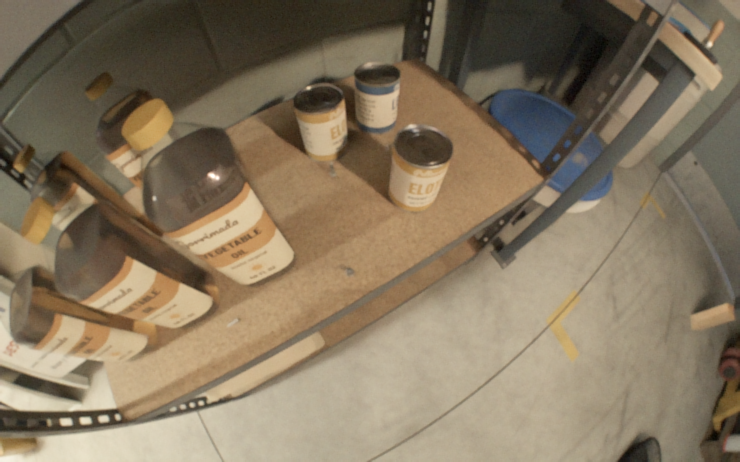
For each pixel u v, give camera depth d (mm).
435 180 333
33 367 401
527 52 789
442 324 820
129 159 248
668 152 1038
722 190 740
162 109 128
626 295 837
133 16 211
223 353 320
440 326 817
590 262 898
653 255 908
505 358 771
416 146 320
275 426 689
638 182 1089
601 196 733
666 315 786
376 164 440
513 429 675
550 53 857
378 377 757
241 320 339
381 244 383
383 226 395
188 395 297
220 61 378
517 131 818
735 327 684
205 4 272
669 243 936
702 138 767
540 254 913
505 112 865
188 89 383
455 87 535
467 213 404
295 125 480
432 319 827
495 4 532
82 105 253
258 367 512
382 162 442
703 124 698
